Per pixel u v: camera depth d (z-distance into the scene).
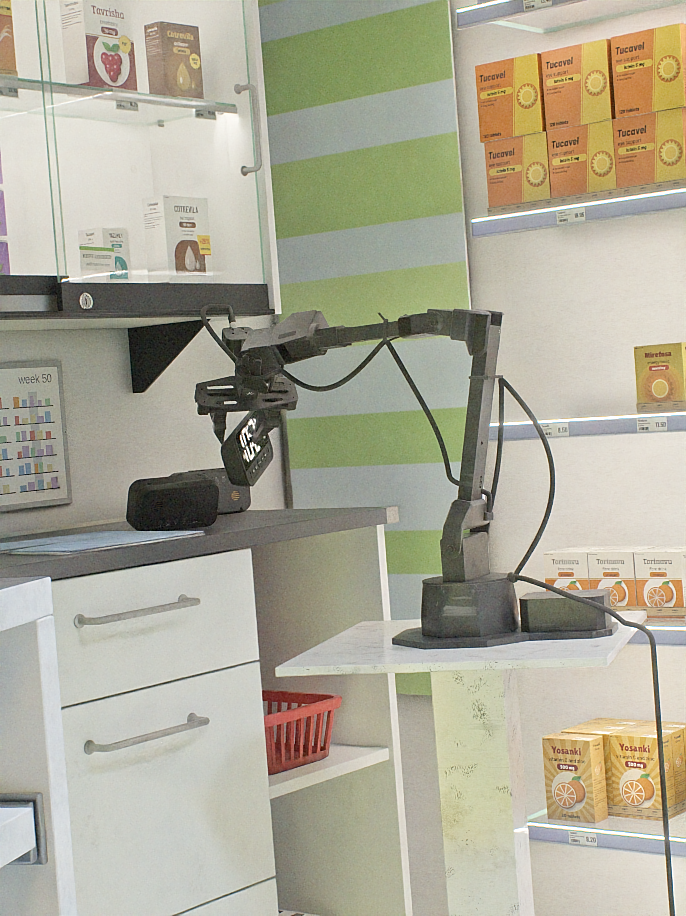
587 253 2.906
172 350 2.964
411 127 3.075
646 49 2.563
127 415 3.023
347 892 2.941
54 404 2.885
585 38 2.880
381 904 2.898
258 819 2.574
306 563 2.943
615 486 2.905
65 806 0.875
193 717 2.467
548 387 2.970
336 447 3.228
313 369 3.248
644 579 2.692
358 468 3.201
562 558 2.776
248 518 2.816
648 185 2.576
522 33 2.951
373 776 2.889
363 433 3.188
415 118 3.069
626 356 2.876
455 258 3.039
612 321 2.887
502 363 3.022
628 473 2.889
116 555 2.365
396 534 3.159
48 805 0.862
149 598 2.419
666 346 2.580
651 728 2.773
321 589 2.928
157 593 2.431
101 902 2.332
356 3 3.128
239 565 2.562
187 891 2.456
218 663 2.520
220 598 2.528
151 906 2.402
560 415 2.960
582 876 2.999
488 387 2.445
